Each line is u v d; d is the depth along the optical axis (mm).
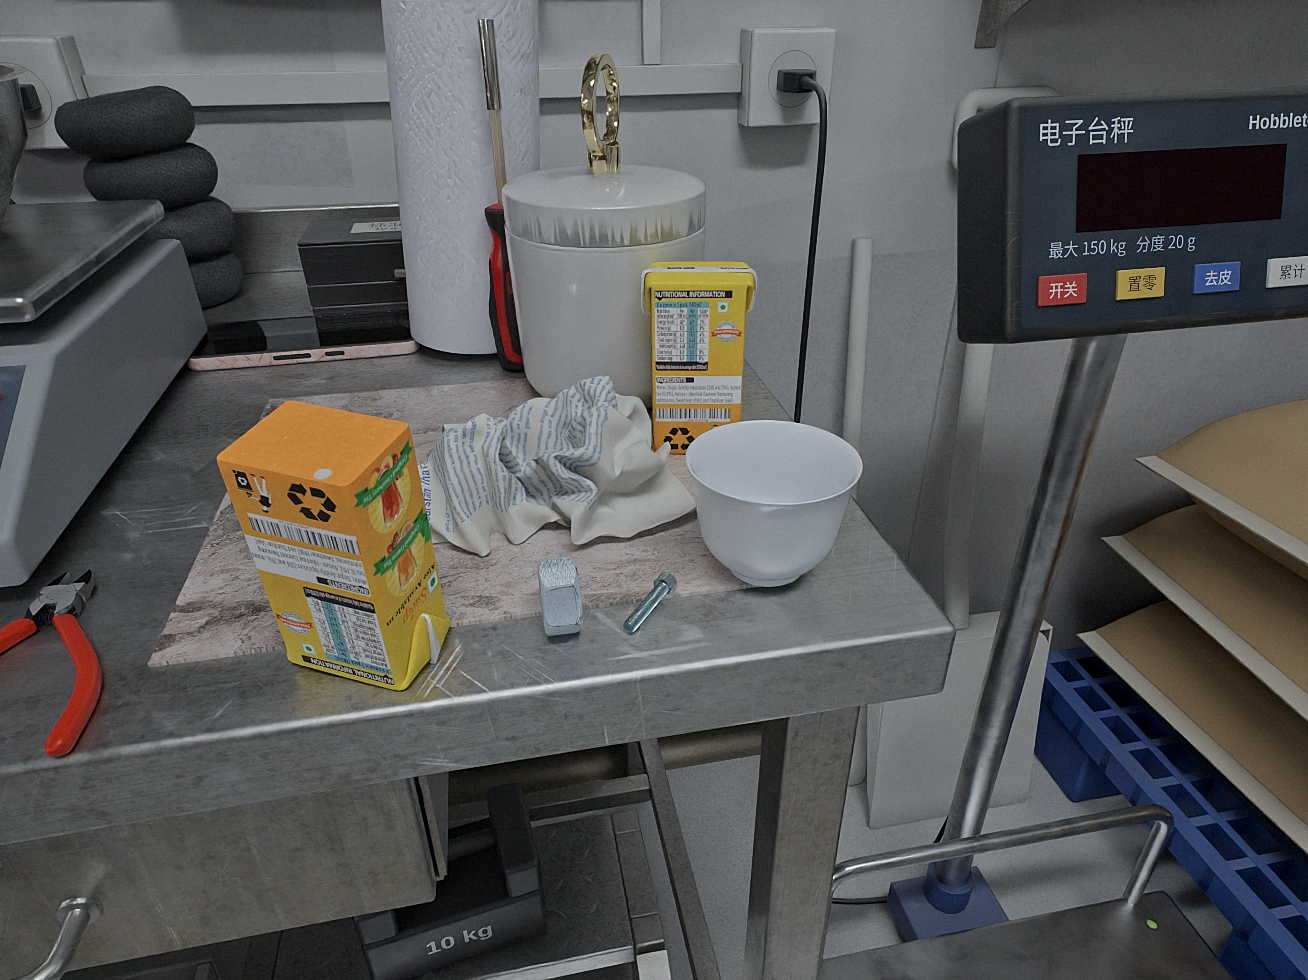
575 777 1300
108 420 473
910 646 368
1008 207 569
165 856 383
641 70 829
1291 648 968
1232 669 1087
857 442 1055
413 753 342
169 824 374
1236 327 1150
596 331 499
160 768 320
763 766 474
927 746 1178
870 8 857
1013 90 910
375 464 287
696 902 914
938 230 993
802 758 432
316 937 837
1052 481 735
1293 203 605
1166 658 1159
